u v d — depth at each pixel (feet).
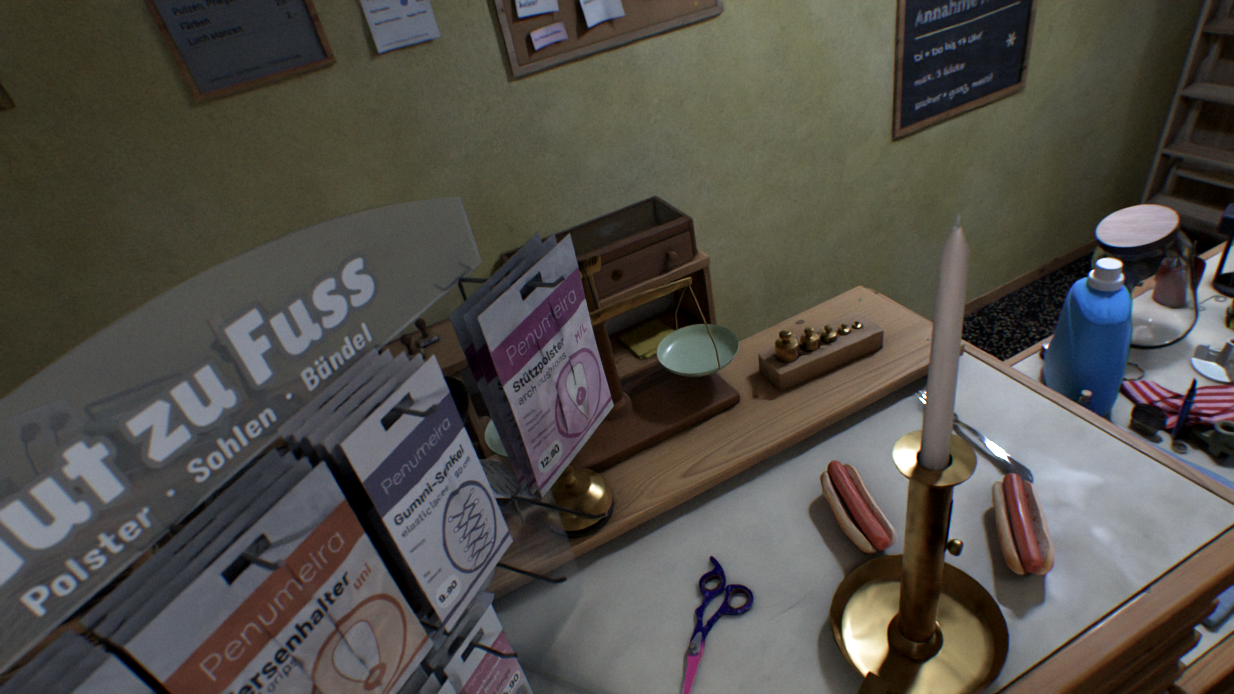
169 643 1.032
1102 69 9.112
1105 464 2.706
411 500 1.426
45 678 0.978
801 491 2.869
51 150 4.735
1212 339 4.716
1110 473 2.669
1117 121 9.754
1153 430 4.138
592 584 2.687
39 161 4.733
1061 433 2.866
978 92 8.289
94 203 4.977
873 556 2.567
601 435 3.090
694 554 2.715
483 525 1.636
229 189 5.316
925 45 7.615
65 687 0.958
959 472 1.774
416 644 1.505
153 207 5.149
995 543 2.519
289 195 5.523
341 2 5.083
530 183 6.373
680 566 2.682
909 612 2.159
